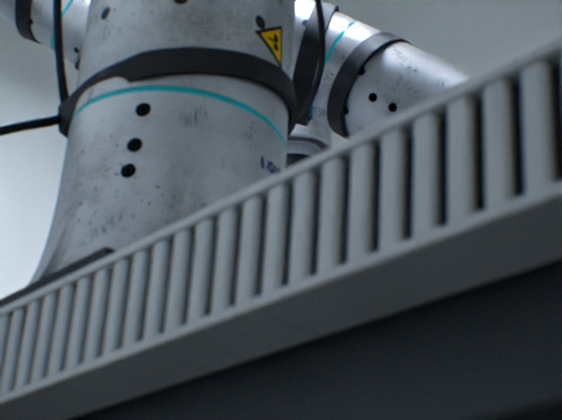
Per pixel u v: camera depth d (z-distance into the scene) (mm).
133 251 422
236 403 413
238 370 418
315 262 344
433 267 317
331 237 338
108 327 419
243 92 629
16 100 2447
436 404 339
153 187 587
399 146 329
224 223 383
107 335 417
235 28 641
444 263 314
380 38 1096
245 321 363
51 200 2430
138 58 622
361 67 1078
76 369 424
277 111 650
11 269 2317
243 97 627
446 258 311
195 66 619
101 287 433
